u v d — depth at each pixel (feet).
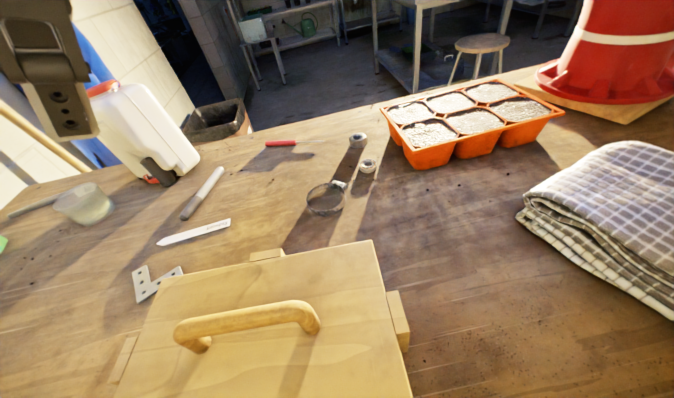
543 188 0.926
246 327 0.648
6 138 2.319
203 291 0.889
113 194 1.777
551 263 0.943
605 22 1.355
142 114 1.477
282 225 1.304
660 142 1.263
